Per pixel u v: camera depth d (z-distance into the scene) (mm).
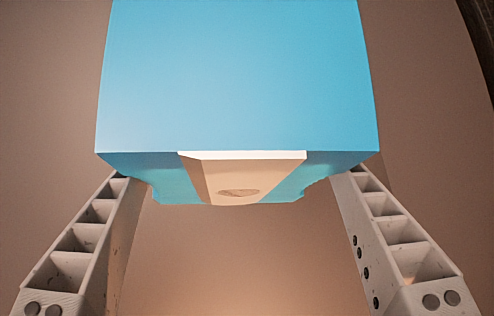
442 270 73
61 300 63
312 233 391
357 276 404
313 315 399
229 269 380
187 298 376
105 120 78
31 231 345
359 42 88
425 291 64
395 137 398
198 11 85
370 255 85
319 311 400
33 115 337
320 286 397
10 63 328
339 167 101
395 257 78
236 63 83
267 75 83
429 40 397
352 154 86
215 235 375
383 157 397
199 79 82
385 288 74
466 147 416
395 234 90
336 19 88
